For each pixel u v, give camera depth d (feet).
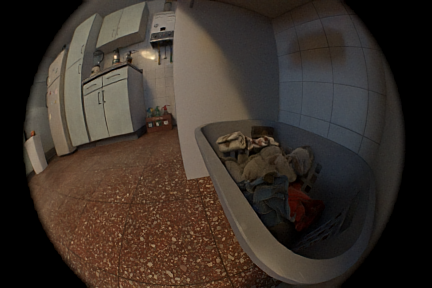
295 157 0.631
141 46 3.227
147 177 1.578
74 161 1.641
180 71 1.041
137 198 1.134
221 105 1.330
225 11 0.792
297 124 1.343
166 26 2.720
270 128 1.234
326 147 0.666
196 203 1.170
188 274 0.405
